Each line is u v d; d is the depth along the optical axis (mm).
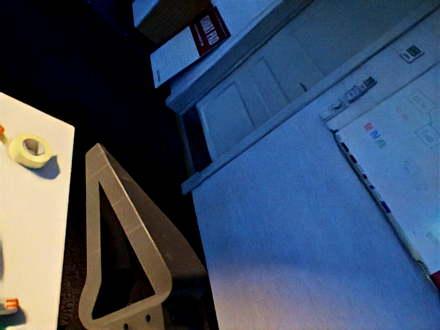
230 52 2477
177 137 2550
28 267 393
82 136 1681
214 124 2493
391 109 1415
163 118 2550
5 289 360
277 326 1385
